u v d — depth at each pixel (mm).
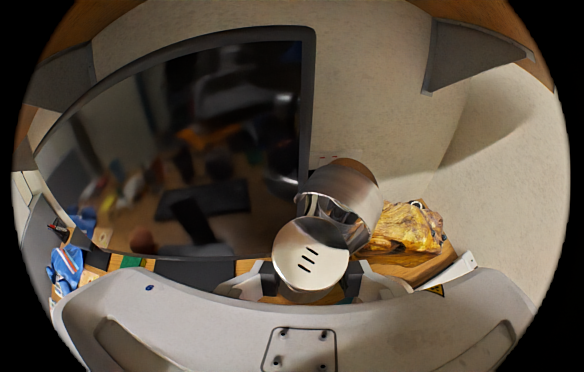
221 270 323
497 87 146
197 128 114
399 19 156
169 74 83
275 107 116
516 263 101
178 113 103
